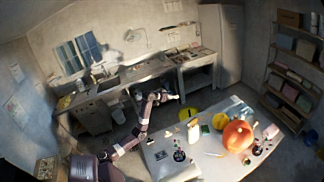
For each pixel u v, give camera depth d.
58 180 0.854
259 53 1.960
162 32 2.343
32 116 1.289
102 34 2.002
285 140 1.294
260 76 2.143
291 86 1.341
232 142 0.730
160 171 0.850
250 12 1.703
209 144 0.936
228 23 1.853
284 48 1.179
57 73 2.013
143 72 2.209
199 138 1.007
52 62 1.869
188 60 2.213
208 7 1.924
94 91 2.089
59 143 1.733
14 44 1.044
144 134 0.934
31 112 1.292
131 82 2.010
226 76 2.504
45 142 1.381
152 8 2.032
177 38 2.499
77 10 1.603
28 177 0.591
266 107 1.823
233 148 0.741
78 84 2.129
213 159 0.822
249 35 2.018
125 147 0.838
